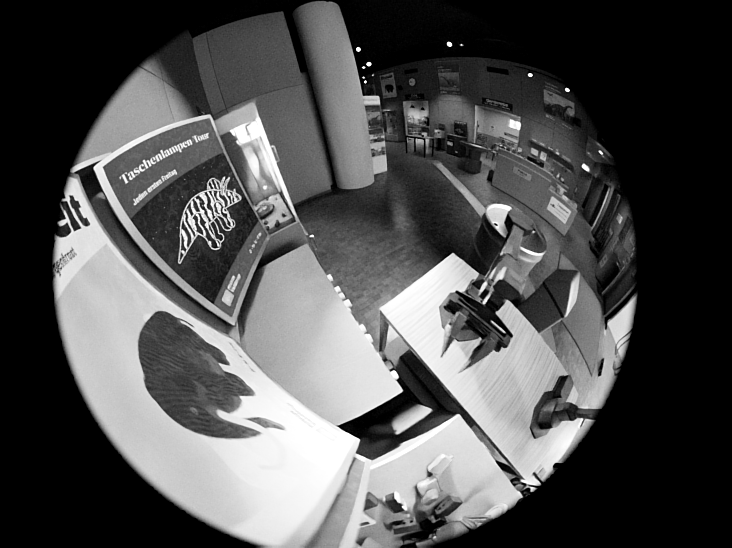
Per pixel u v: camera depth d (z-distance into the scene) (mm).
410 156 4776
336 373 511
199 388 133
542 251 611
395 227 2299
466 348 440
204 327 350
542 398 173
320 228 2596
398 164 4214
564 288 472
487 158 4781
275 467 83
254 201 2800
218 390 167
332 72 1433
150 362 83
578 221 1486
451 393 364
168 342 151
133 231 175
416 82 3676
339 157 2866
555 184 1674
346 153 2756
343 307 678
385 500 133
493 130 5069
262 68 1073
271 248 1106
